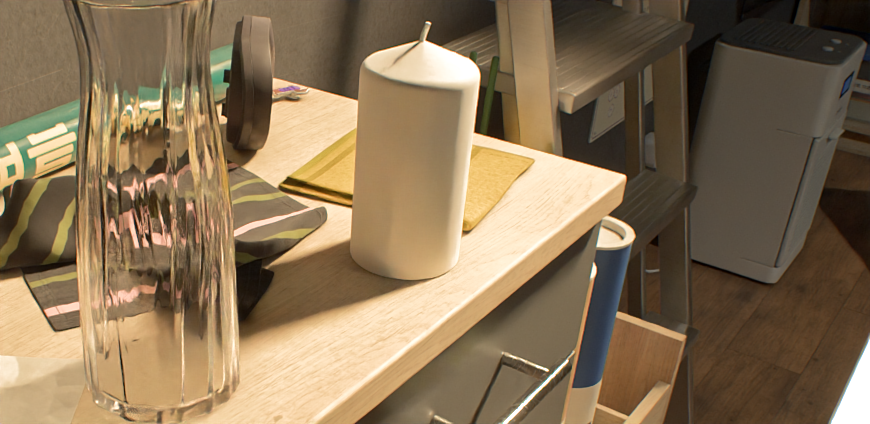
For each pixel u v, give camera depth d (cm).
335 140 80.2
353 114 85.3
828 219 247.0
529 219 67.9
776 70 198.4
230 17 95.0
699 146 215.5
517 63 111.7
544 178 73.8
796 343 198.3
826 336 200.5
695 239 224.4
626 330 113.2
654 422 112.3
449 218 59.2
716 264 223.5
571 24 133.5
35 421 48.7
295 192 71.7
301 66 106.5
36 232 60.9
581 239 74.7
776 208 209.5
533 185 72.7
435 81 54.4
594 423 109.9
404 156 56.5
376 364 53.0
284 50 103.2
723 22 226.8
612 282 95.0
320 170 73.1
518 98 113.4
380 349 54.2
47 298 58.6
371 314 57.3
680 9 137.3
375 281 60.6
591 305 96.0
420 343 55.3
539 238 65.5
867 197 258.4
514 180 72.4
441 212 58.6
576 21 134.8
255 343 54.8
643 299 157.1
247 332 55.7
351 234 62.7
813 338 199.8
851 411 52.1
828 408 179.6
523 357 73.6
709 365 191.7
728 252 220.5
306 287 60.0
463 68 55.6
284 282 60.5
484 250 64.0
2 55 76.2
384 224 59.2
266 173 74.6
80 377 51.9
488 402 71.0
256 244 60.5
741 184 212.5
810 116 197.6
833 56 194.9
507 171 72.6
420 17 121.9
